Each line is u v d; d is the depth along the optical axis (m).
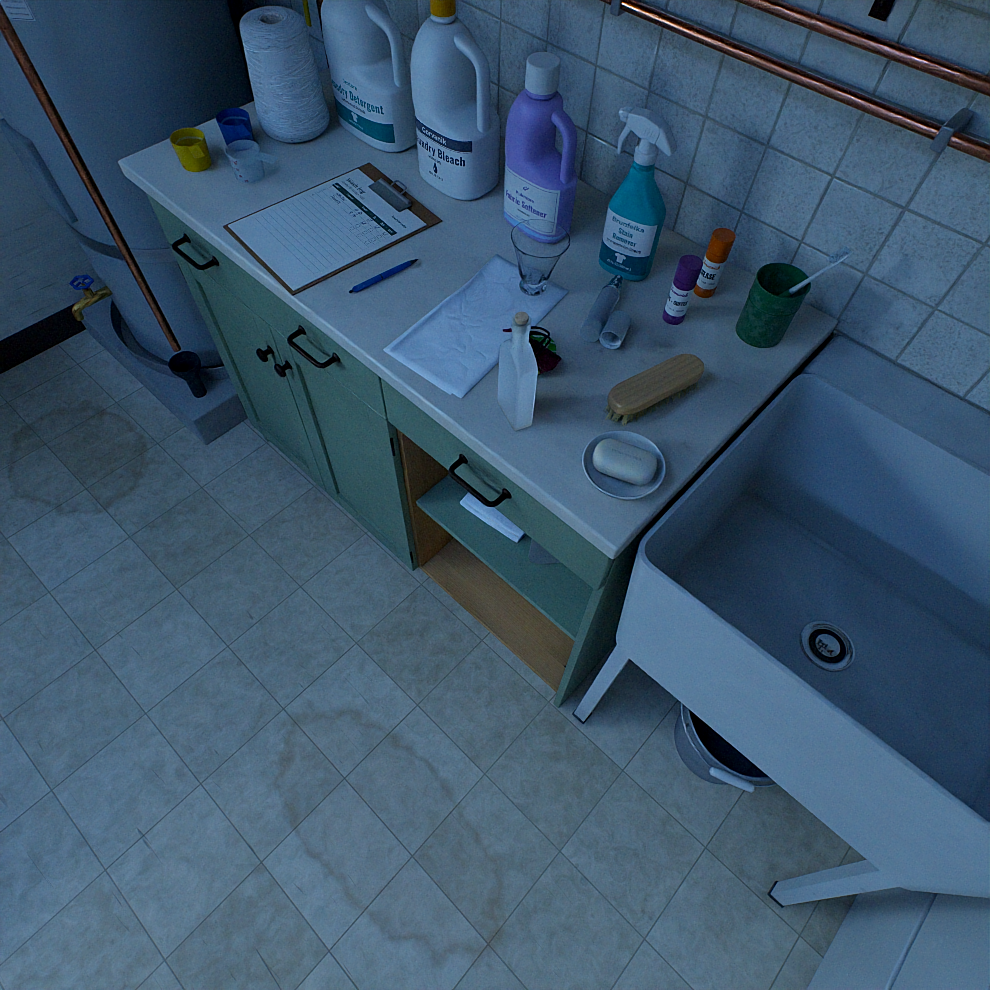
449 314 1.112
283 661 1.713
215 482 1.996
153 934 1.406
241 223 1.218
